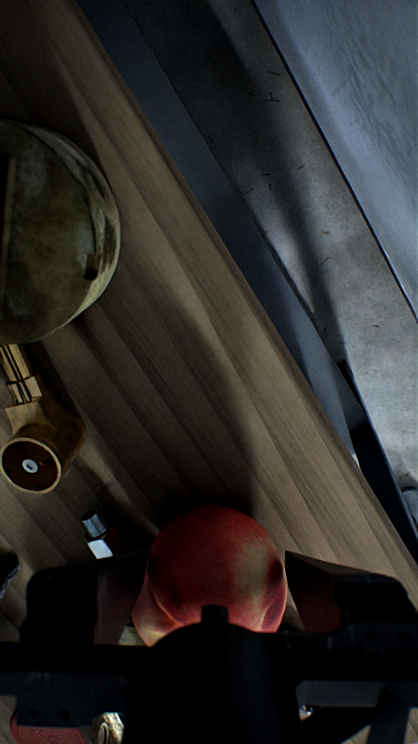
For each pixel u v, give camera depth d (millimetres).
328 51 467
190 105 810
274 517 306
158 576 248
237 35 764
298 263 888
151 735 125
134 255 253
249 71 781
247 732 122
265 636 175
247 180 845
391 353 931
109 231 229
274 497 300
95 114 230
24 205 208
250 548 251
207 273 252
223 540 250
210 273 252
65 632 184
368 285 888
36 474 264
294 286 905
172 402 283
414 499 1044
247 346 265
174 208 242
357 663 177
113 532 306
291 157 822
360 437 695
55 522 329
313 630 212
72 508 323
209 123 817
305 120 798
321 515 301
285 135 810
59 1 214
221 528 256
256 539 259
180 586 238
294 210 854
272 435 284
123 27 557
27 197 207
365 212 784
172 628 252
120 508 318
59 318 226
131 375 280
